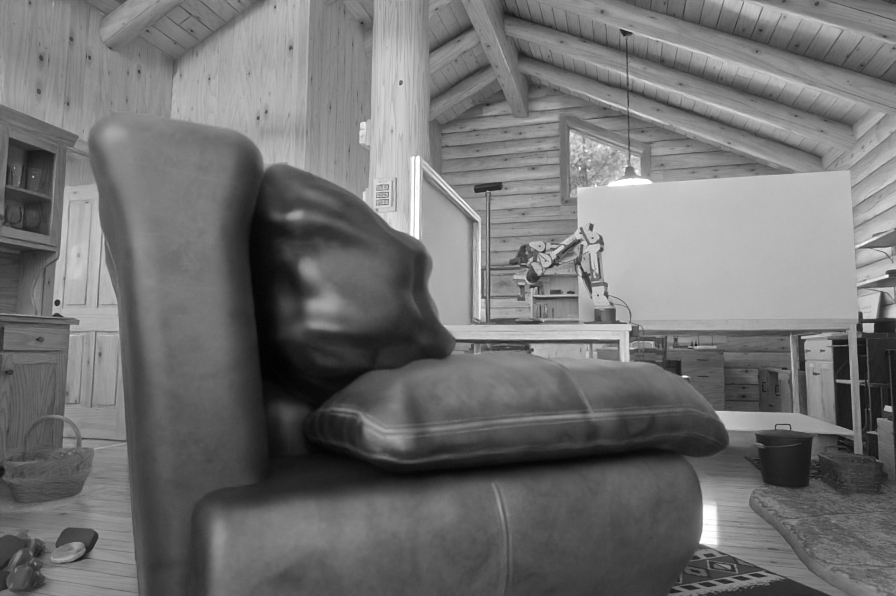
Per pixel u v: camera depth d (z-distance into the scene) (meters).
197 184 0.722
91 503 2.670
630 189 3.981
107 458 3.779
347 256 0.845
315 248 0.826
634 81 6.225
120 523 2.367
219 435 0.709
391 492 0.720
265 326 0.877
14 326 3.117
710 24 4.643
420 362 0.867
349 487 0.711
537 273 2.807
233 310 0.734
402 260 0.878
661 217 3.910
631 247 3.945
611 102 6.548
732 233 3.782
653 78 5.581
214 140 0.736
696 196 3.862
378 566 0.674
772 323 3.678
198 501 0.689
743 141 6.068
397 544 0.688
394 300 0.857
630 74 5.679
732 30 4.584
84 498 2.759
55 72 3.823
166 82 4.773
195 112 4.746
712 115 6.137
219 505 0.640
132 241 0.697
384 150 3.066
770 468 2.931
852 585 1.707
